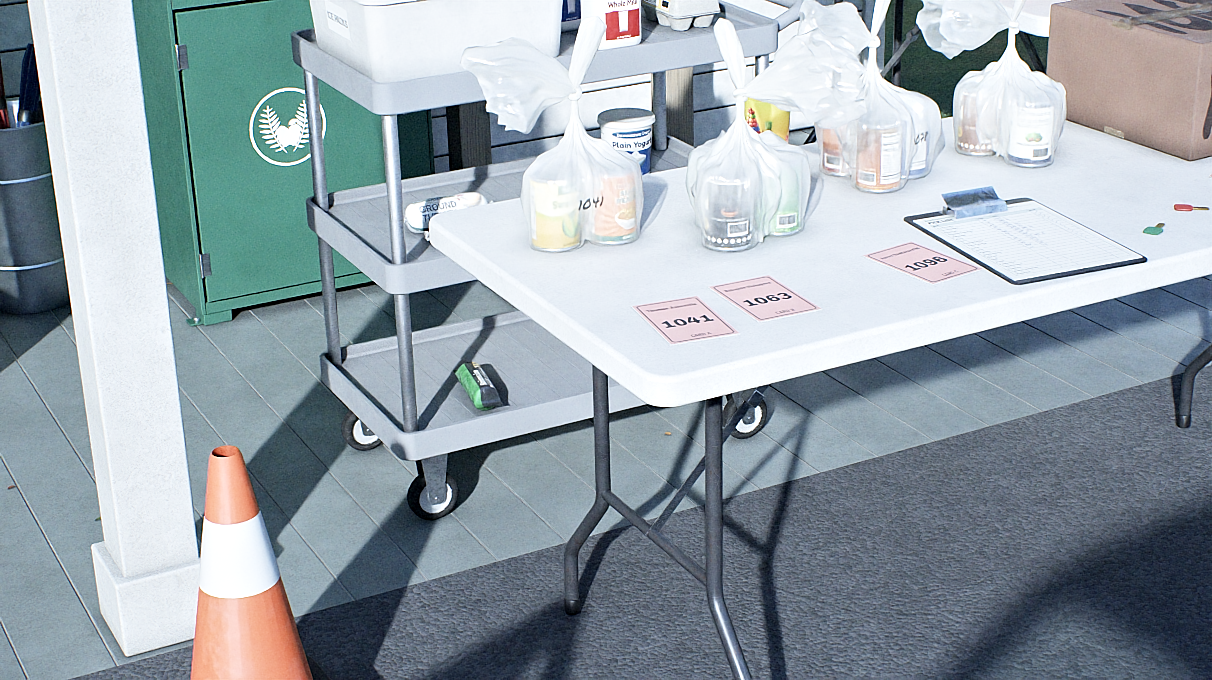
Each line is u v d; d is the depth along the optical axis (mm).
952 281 2723
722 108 5825
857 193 3092
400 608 3371
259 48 4417
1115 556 3482
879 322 2590
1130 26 3253
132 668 3212
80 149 2932
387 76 3342
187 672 3196
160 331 3093
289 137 4525
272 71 4451
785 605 3350
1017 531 3576
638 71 3496
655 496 3740
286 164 4544
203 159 4444
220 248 4537
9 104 4732
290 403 4182
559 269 2805
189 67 4355
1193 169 3165
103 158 2953
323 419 4102
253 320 4633
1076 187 3094
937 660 3177
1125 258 2777
